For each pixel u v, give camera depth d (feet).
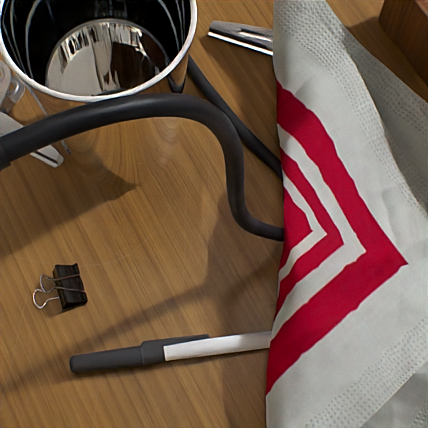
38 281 1.176
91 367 1.102
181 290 1.173
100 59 1.223
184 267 1.187
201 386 1.117
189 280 1.179
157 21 1.119
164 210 1.223
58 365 1.127
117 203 1.227
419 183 1.236
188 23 1.005
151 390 1.115
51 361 1.129
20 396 1.110
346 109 1.224
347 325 1.084
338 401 1.039
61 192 1.234
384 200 1.208
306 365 1.048
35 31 1.078
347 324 1.085
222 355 1.135
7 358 1.131
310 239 1.103
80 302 1.157
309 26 1.249
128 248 1.198
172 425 1.096
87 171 1.197
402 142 1.269
